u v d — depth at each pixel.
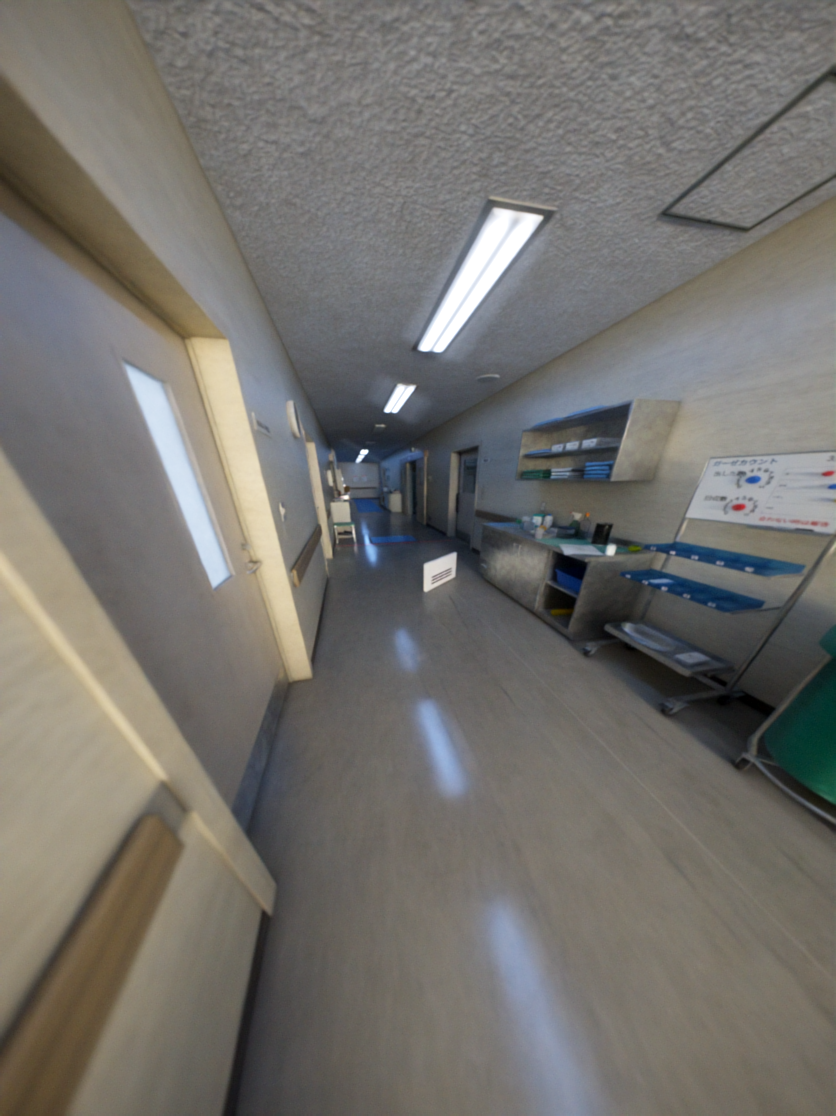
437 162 0.941
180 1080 0.426
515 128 0.852
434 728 1.361
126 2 0.619
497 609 2.590
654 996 0.653
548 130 0.857
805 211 1.129
